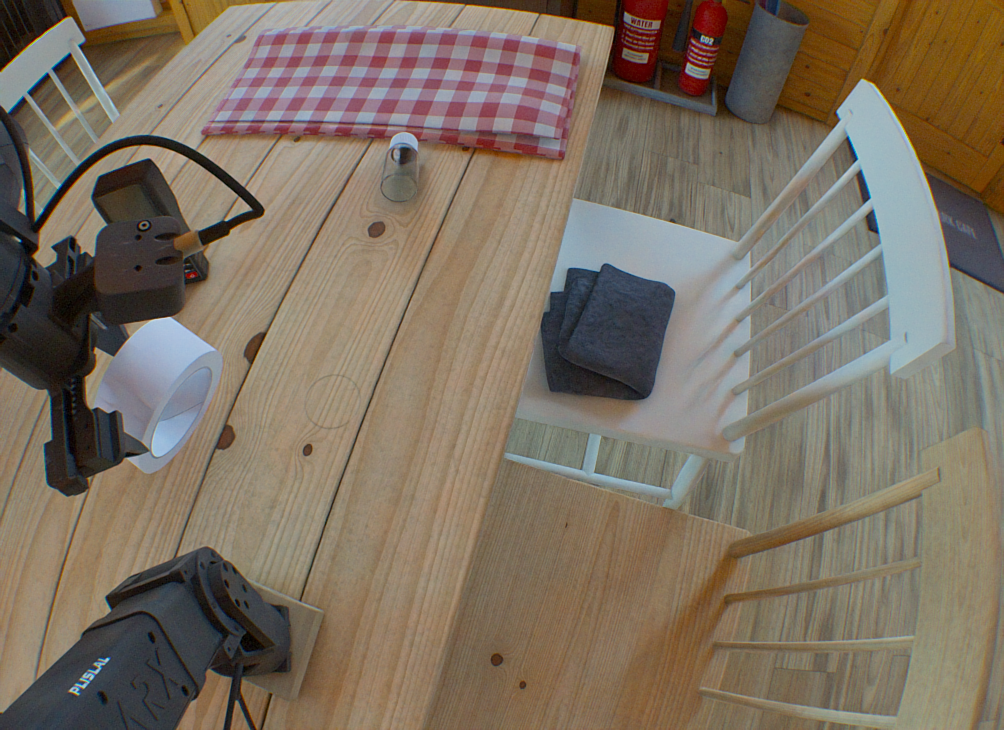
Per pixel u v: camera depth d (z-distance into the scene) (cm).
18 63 68.7
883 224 52.7
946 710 26.3
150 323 34.2
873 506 46.5
